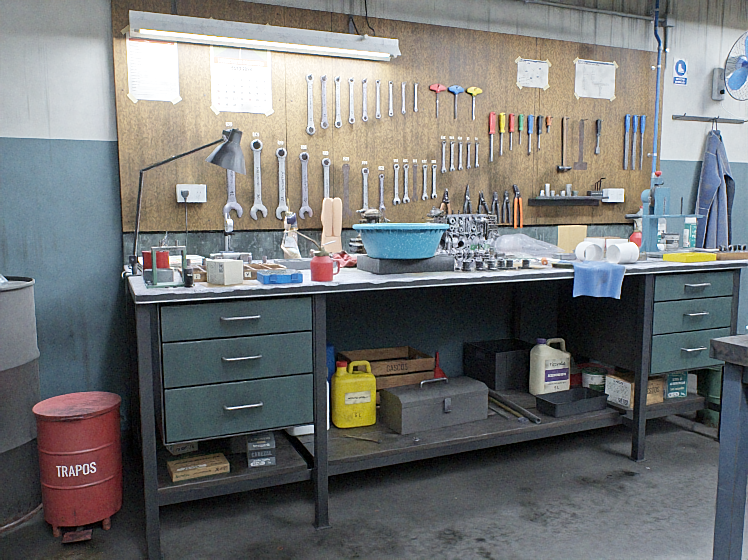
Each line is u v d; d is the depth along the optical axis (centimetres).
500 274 242.7
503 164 355.7
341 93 314.3
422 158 335.6
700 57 409.6
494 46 345.4
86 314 282.7
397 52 306.2
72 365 282.7
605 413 292.7
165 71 281.3
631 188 394.2
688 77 407.4
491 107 348.7
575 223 380.0
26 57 263.1
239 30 278.5
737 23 419.2
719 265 289.4
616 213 391.6
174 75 282.9
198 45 285.7
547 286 381.2
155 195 285.4
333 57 310.8
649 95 391.8
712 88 416.6
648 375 283.9
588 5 370.9
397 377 303.6
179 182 288.8
